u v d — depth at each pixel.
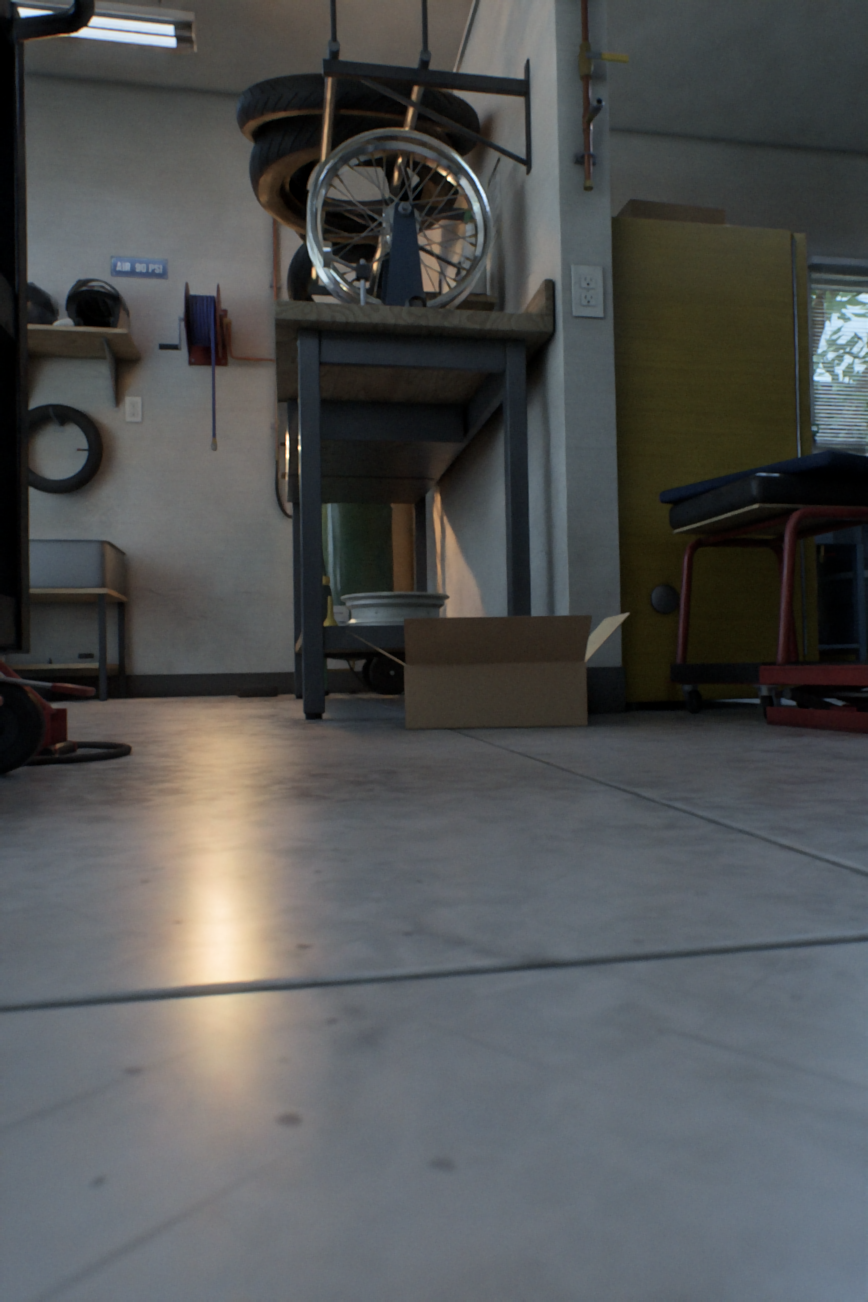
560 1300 0.146
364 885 0.432
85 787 0.826
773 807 0.640
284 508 4.103
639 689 2.014
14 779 0.900
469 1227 0.166
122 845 0.543
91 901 0.410
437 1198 0.175
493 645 1.516
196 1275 0.154
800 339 2.111
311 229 2.081
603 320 1.968
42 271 3.938
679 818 0.603
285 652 4.087
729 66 3.985
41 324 3.694
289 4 3.565
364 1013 0.270
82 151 3.982
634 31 3.754
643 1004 0.273
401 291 2.072
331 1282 0.152
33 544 3.455
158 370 4.017
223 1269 0.155
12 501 0.994
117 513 3.970
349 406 2.459
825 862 0.461
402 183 3.010
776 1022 0.257
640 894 0.405
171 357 4.029
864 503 1.637
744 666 1.621
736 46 3.858
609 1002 0.276
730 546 1.953
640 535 2.024
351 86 2.277
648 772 0.864
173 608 4.003
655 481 2.034
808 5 3.630
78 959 0.326
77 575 3.482
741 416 2.076
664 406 2.042
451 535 3.249
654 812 0.629
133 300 4.005
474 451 2.844
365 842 0.540
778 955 0.316
